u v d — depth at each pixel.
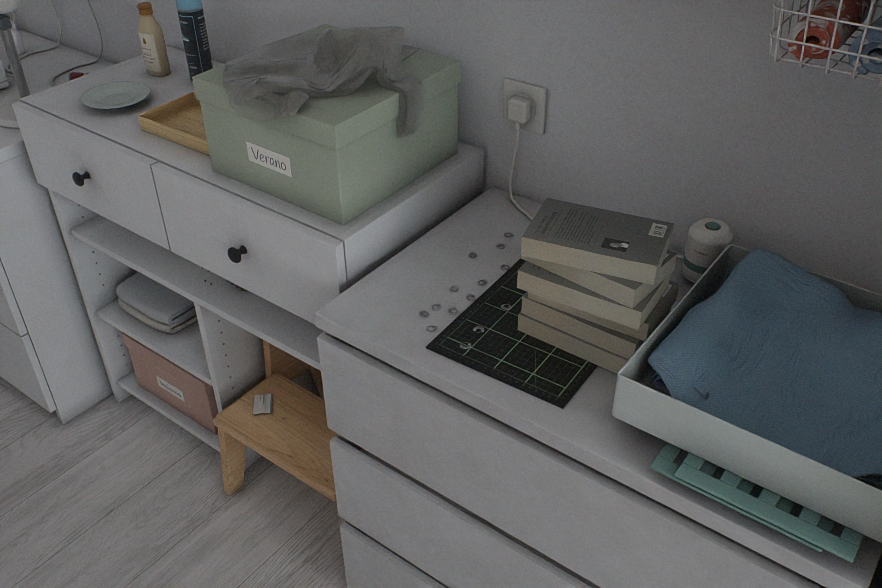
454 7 1.462
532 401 1.123
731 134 1.268
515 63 1.441
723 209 1.336
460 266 1.375
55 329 2.057
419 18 1.520
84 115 1.682
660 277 1.123
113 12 2.089
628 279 1.089
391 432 1.309
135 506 1.967
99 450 2.108
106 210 1.710
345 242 1.316
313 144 1.293
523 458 1.139
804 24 0.895
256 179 1.428
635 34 1.284
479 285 1.333
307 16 1.689
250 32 1.816
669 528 1.031
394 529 1.453
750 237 1.331
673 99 1.297
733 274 1.151
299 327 1.642
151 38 1.788
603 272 1.098
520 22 1.396
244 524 1.924
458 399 1.164
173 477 2.037
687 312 1.132
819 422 1.015
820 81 1.154
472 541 1.319
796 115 1.196
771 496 0.955
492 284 1.330
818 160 1.207
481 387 1.145
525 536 1.225
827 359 1.036
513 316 1.265
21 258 1.916
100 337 2.116
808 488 0.925
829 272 1.279
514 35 1.415
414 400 1.229
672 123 1.318
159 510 1.957
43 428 2.170
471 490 1.252
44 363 2.067
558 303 1.178
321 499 1.980
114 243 1.885
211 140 1.453
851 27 0.912
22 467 2.065
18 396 2.266
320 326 1.285
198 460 2.080
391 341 1.224
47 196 1.914
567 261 1.111
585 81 1.376
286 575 1.815
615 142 1.397
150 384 2.147
